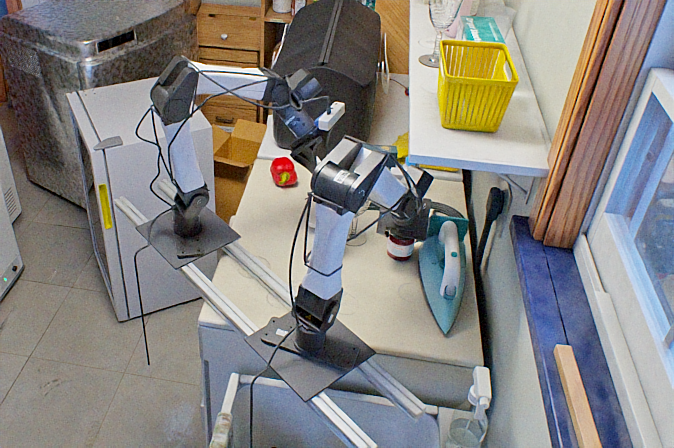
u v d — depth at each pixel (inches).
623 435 34.11
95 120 95.74
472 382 55.16
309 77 60.67
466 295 60.08
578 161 42.40
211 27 143.84
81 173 109.73
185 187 60.40
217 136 125.07
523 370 47.90
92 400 95.83
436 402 57.47
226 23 144.56
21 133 132.02
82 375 99.48
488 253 64.74
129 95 102.26
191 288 110.36
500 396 53.59
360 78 73.90
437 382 55.99
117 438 90.77
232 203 125.62
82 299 112.61
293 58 77.38
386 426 57.23
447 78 46.42
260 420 60.10
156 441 90.44
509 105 52.18
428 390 56.79
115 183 92.84
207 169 98.25
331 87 73.95
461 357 54.17
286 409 58.61
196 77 54.13
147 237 64.25
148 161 93.15
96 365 101.06
